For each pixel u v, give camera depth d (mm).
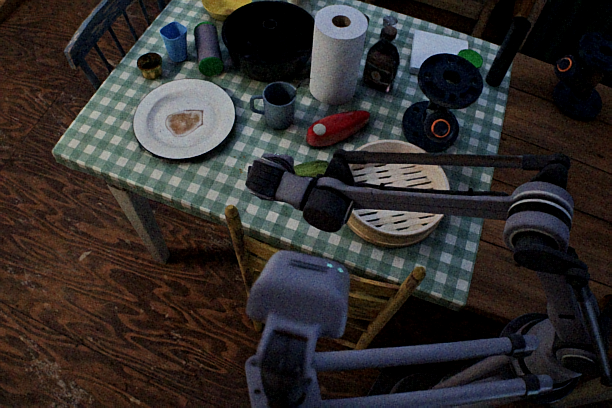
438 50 1371
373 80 1284
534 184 522
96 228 1892
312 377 415
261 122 1242
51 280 1775
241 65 1266
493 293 1047
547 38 2195
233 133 1221
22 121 2136
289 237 1090
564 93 1331
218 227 1923
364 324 1311
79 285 1774
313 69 1219
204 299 1777
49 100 2202
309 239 1090
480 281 1060
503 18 2653
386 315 1099
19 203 1928
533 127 1287
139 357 1659
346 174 689
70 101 2203
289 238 1089
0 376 1585
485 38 2553
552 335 742
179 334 1709
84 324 1703
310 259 352
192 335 1710
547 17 2098
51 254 1827
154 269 1823
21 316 1698
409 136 1219
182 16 1430
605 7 1918
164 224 1917
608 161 1247
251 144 1207
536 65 1410
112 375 1622
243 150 1198
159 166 1164
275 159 784
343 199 679
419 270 833
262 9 1348
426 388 1494
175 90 1262
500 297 1043
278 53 1325
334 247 1083
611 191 1198
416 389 1547
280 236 1090
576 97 1301
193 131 1214
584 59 1160
